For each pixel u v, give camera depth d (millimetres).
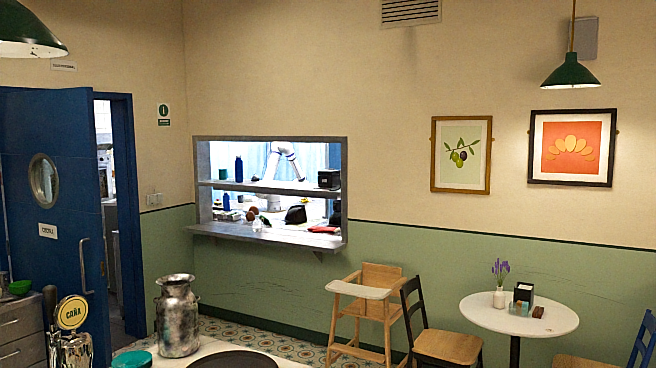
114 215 5028
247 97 4076
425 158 3355
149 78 4058
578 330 2992
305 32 3718
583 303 2960
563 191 2941
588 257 2915
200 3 4213
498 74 3049
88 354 1224
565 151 2903
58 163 2707
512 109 3032
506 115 3054
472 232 3252
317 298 3959
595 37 2614
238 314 4417
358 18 3483
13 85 3128
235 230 4237
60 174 2710
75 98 2546
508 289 3177
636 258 2790
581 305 2967
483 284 3256
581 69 2414
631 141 2735
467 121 3173
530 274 3096
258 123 4050
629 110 2722
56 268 2852
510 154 3070
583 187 2884
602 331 2925
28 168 2889
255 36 3959
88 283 2687
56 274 2860
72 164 2634
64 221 2745
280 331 4190
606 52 2744
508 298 2963
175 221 4400
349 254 3756
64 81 3422
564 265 2988
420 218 3426
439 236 3372
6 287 2802
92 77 3607
